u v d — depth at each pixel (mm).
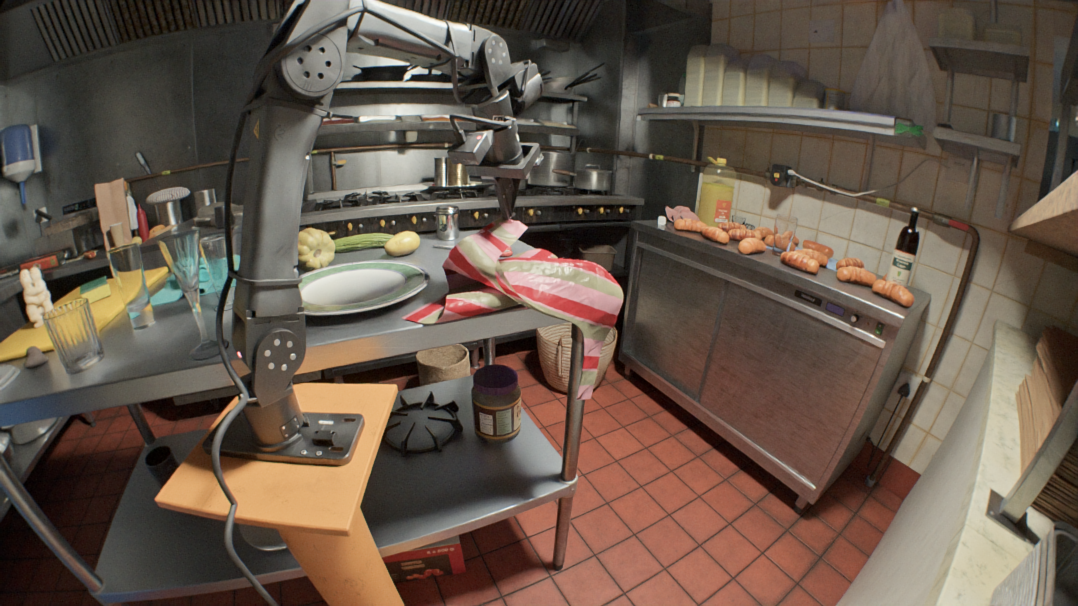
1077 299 541
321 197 1927
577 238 2820
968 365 919
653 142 2201
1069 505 167
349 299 564
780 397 1206
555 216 1980
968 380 920
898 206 1055
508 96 483
